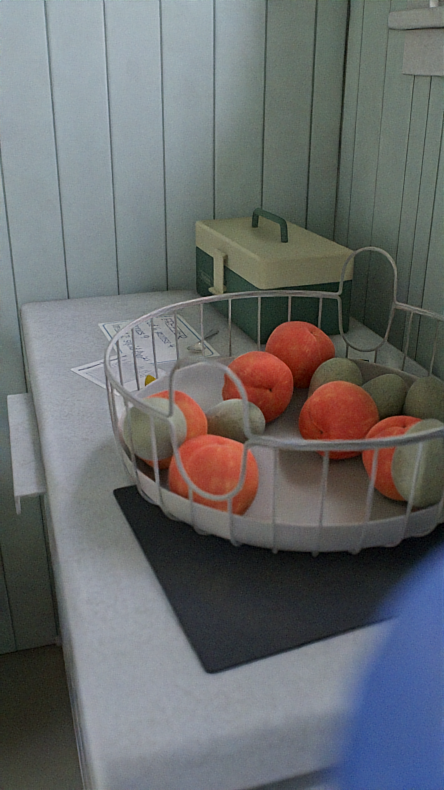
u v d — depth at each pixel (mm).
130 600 589
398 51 1168
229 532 614
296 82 1335
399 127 1195
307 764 499
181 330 1170
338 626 559
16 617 1637
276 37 1292
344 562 630
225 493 631
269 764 487
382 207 1282
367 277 1371
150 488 663
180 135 1314
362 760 103
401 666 120
